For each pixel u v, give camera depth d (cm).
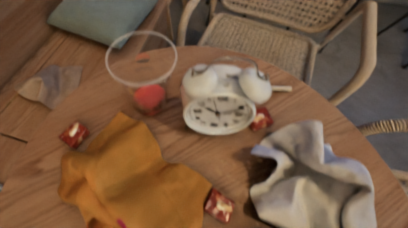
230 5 90.2
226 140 32.7
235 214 27.4
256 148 27.9
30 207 27.6
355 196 22.2
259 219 27.1
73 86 74.3
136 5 83.8
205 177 29.7
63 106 35.5
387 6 169.5
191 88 22.4
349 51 144.6
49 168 30.2
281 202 24.9
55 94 71.2
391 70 135.9
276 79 39.0
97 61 81.9
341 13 74.7
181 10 166.8
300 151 28.3
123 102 36.1
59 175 29.7
